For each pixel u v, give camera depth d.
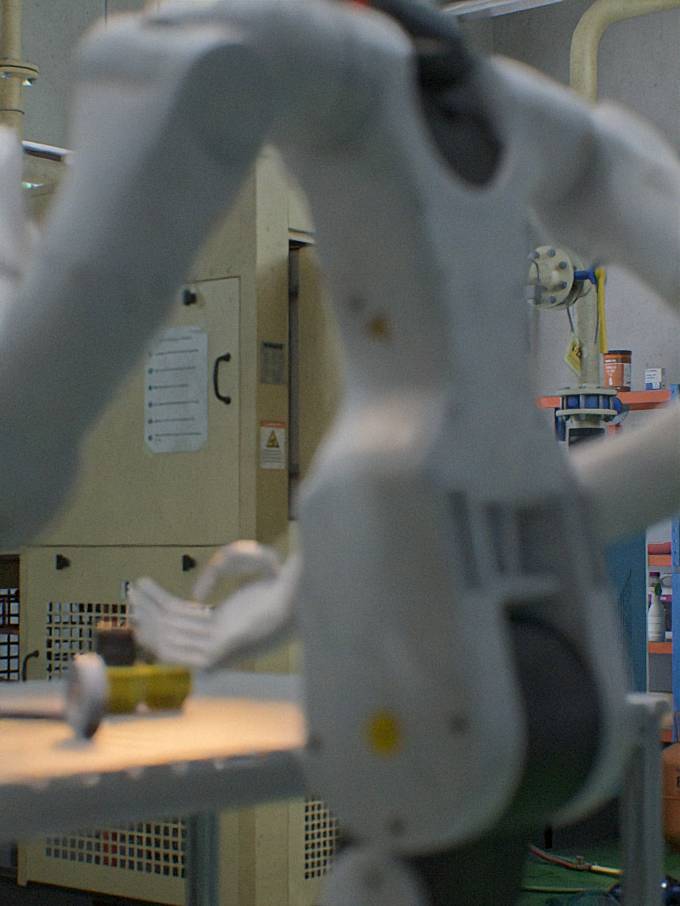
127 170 1.121
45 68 7.108
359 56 1.244
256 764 1.636
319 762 1.271
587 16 6.164
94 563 4.599
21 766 1.483
